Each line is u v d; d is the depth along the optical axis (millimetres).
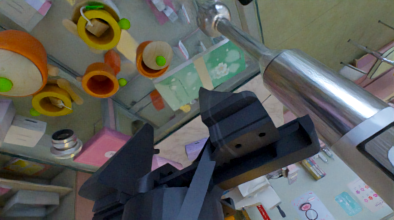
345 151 125
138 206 79
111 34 244
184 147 605
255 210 2673
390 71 2366
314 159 2556
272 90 182
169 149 577
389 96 2052
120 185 128
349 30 1965
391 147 101
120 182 130
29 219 1370
